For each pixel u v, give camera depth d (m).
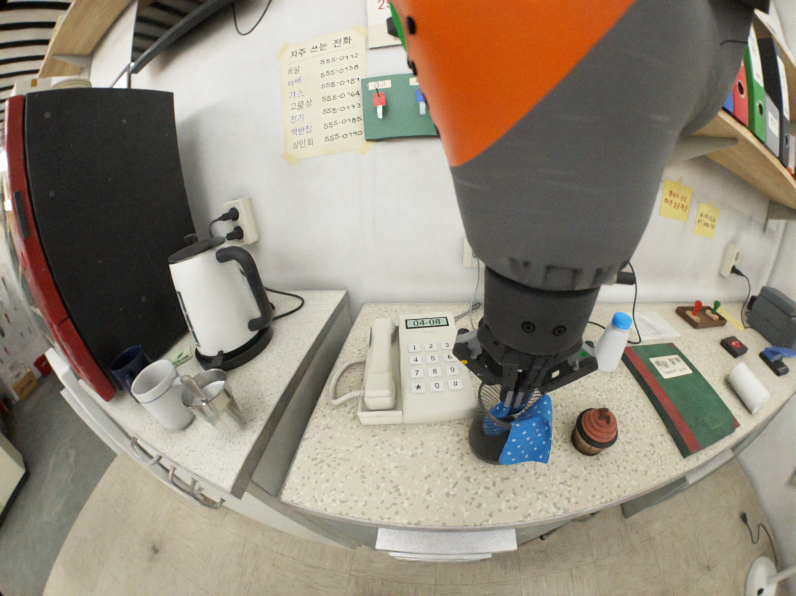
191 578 0.329
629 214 0.060
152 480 0.637
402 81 0.371
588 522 0.558
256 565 0.477
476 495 0.226
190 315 0.320
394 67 0.365
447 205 0.508
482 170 0.077
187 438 0.235
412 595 0.449
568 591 0.353
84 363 0.191
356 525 0.276
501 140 0.063
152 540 0.383
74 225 0.164
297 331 0.473
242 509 0.433
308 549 0.578
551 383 0.182
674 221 0.422
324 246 0.582
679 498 0.450
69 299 0.168
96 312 0.226
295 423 0.363
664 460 0.187
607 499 0.178
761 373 0.194
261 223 0.562
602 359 0.361
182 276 0.293
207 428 0.257
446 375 0.361
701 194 0.358
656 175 0.052
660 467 0.181
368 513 0.213
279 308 0.564
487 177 0.078
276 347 0.428
